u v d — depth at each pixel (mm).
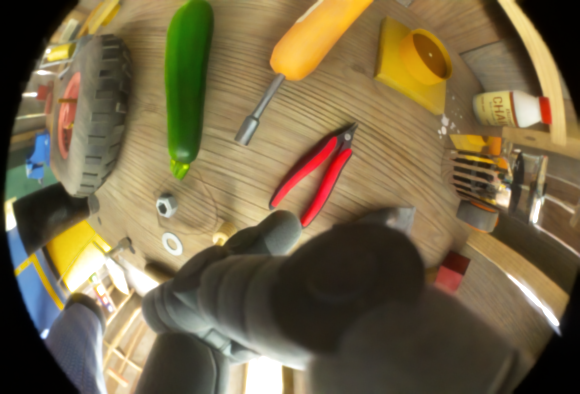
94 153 88
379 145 159
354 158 162
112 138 108
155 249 188
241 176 163
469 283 216
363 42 123
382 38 113
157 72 118
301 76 117
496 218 124
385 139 157
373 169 166
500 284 129
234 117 146
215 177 162
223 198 169
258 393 911
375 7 102
